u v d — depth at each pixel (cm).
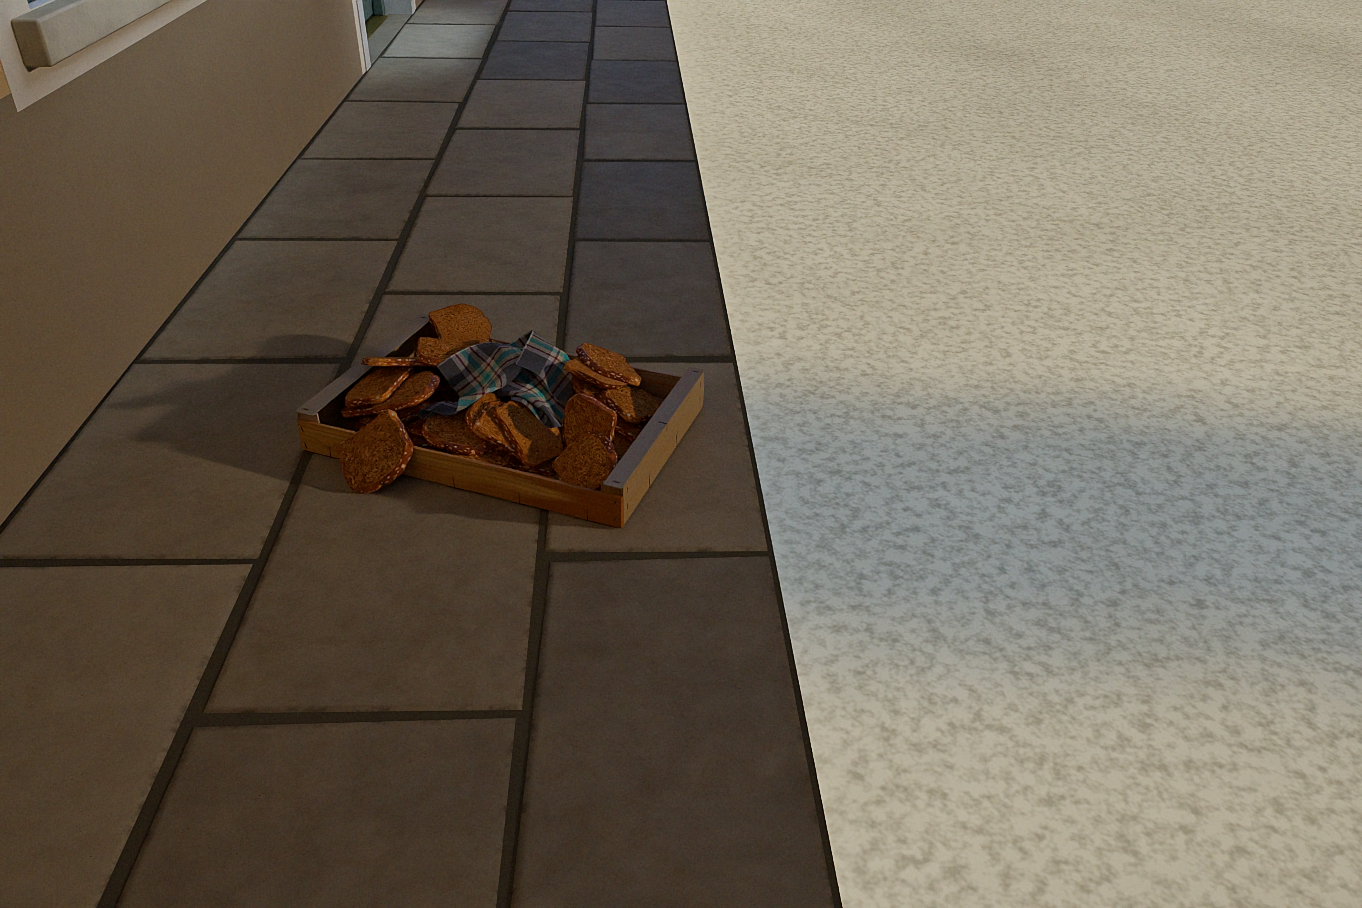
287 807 119.7
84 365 186.5
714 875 113.6
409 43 431.9
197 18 237.4
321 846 115.5
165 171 220.1
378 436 170.8
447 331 201.2
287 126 300.6
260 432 184.8
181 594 149.1
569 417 175.2
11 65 164.9
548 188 291.9
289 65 302.8
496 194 287.0
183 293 228.7
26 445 168.2
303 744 127.3
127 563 154.8
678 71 404.8
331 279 238.6
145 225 210.7
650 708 133.3
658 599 150.6
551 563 156.9
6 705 131.3
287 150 300.4
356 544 159.4
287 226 264.2
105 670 136.6
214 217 246.3
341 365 205.9
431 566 155.5
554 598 150.3
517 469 175.3
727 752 127.7
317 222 266.9
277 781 122.6
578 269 246.4
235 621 145.1
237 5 262.2
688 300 233.8
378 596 149.7
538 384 184.5
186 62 231.2
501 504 168.8
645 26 470.3
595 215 275.7
